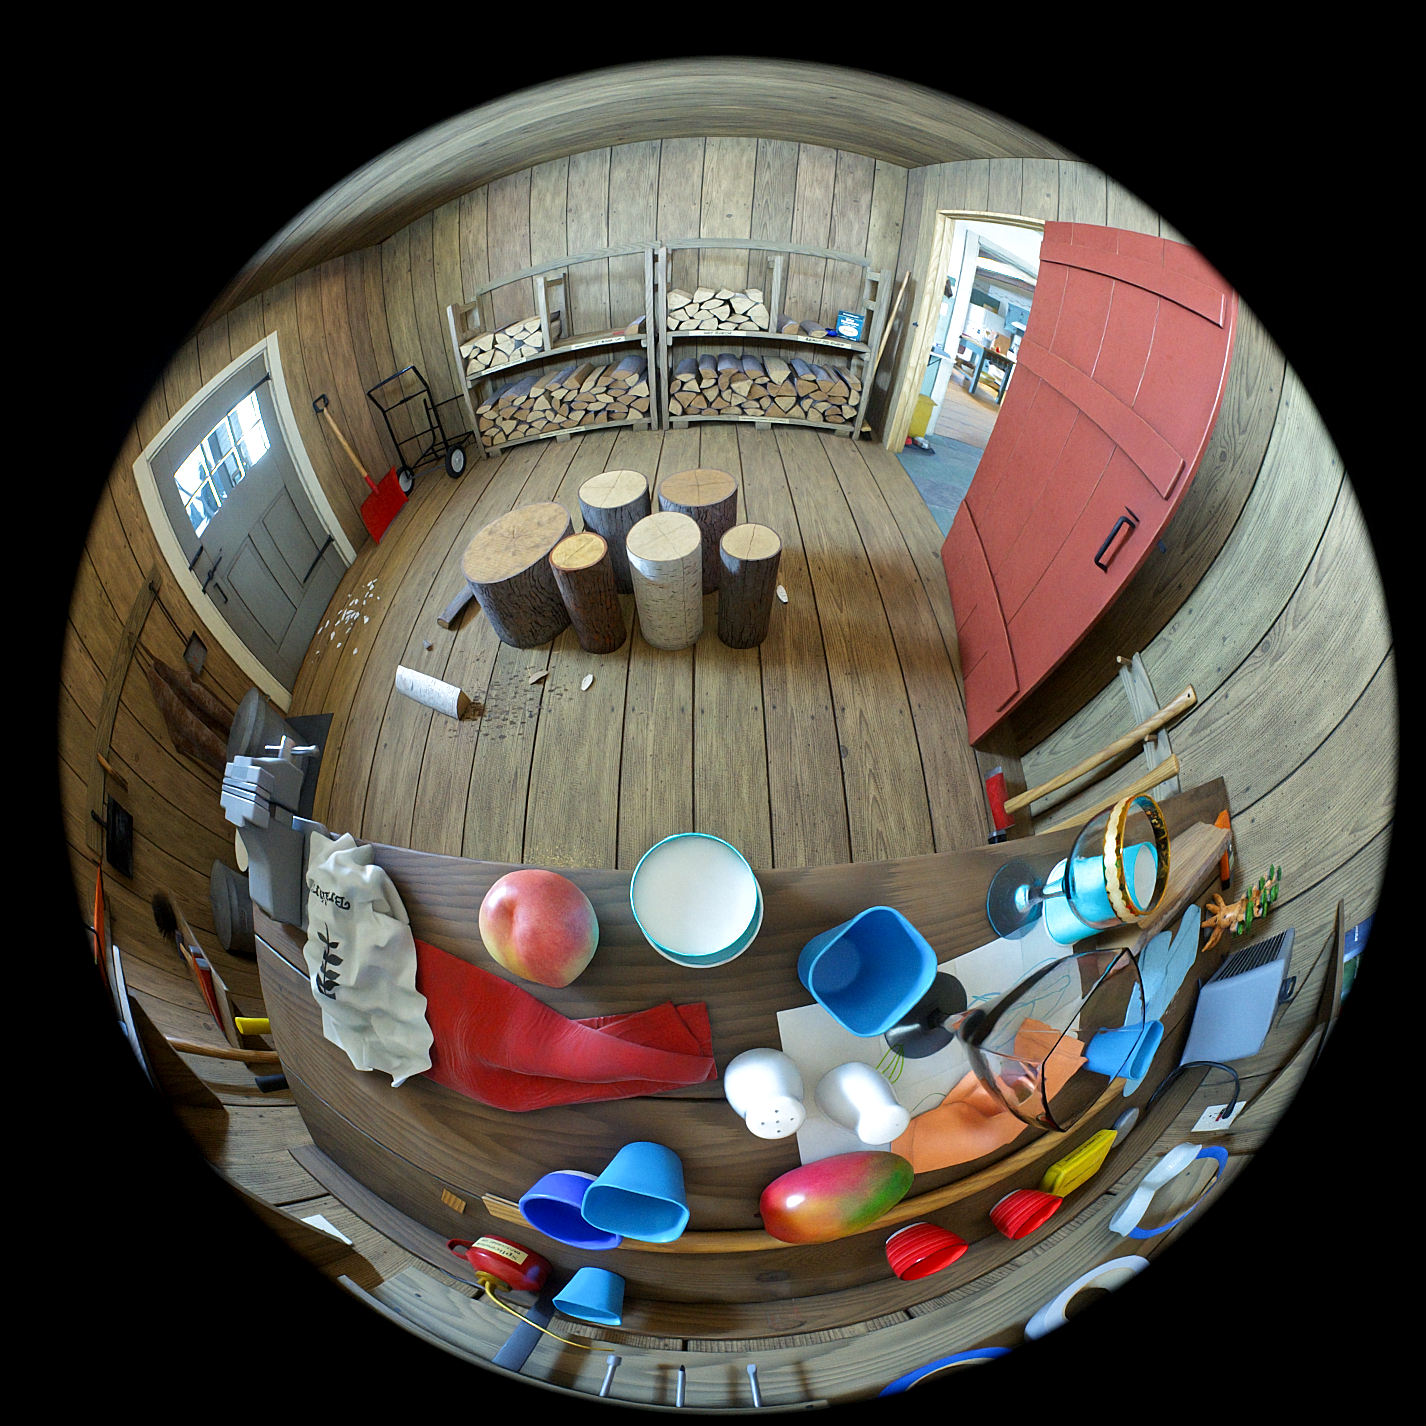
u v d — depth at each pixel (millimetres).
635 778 1262
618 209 661
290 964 214
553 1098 208
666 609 1263
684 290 1439
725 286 1423
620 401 1919
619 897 302
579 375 1758
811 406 2014
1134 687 722
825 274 1273
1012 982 269
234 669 801
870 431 2296
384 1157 117
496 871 302
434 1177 132
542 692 1374
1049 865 314
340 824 1115
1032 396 740
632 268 1211
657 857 212
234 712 827
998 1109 182
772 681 1413
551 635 1440
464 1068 209
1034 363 627
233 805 169
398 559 1700
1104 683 868
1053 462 749
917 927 296
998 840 1152
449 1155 162
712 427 2170
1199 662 459
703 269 1281
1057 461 728
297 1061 139
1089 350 333
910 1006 186
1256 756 249
